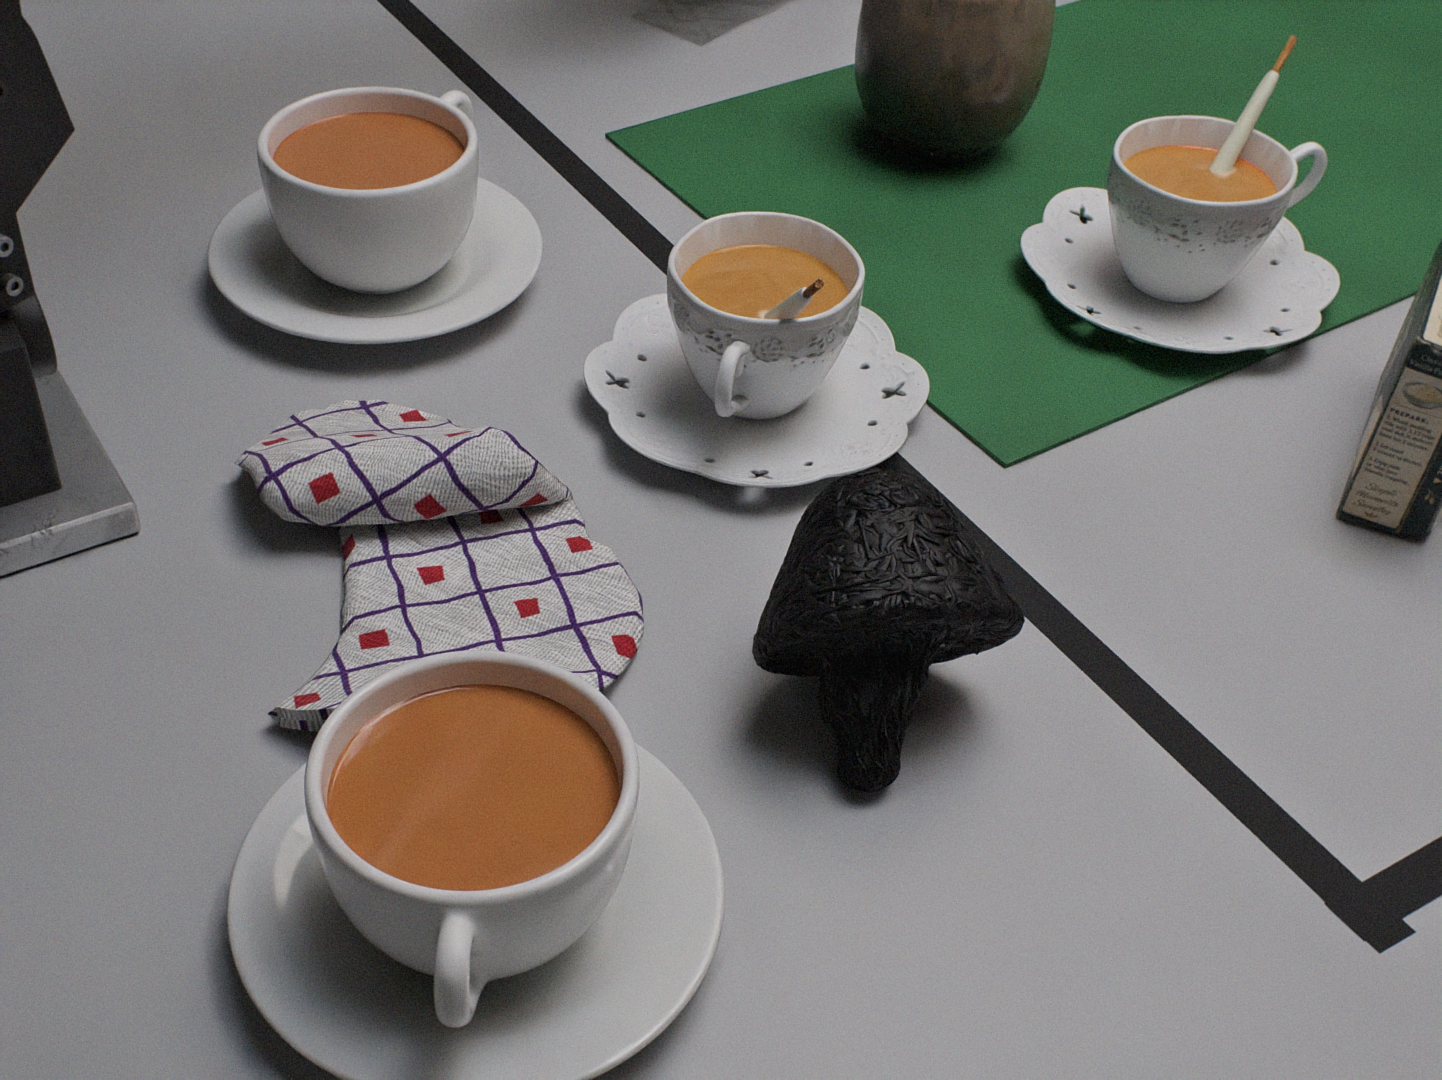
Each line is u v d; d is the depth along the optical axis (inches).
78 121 34.80
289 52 37.31
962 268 31.91
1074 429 28.49
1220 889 21.83
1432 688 24.57
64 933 20.69
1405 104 37.31
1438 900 21.84
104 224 32.07
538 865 18.73
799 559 22.38
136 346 29.34
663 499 26.95
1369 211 33.96
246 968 19.56
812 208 33.25
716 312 26.04
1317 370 30.14
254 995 19.31
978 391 29.15
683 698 23.88
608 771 19.73
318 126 30.23
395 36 38.04
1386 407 25.66
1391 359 27.41
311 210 28.20
